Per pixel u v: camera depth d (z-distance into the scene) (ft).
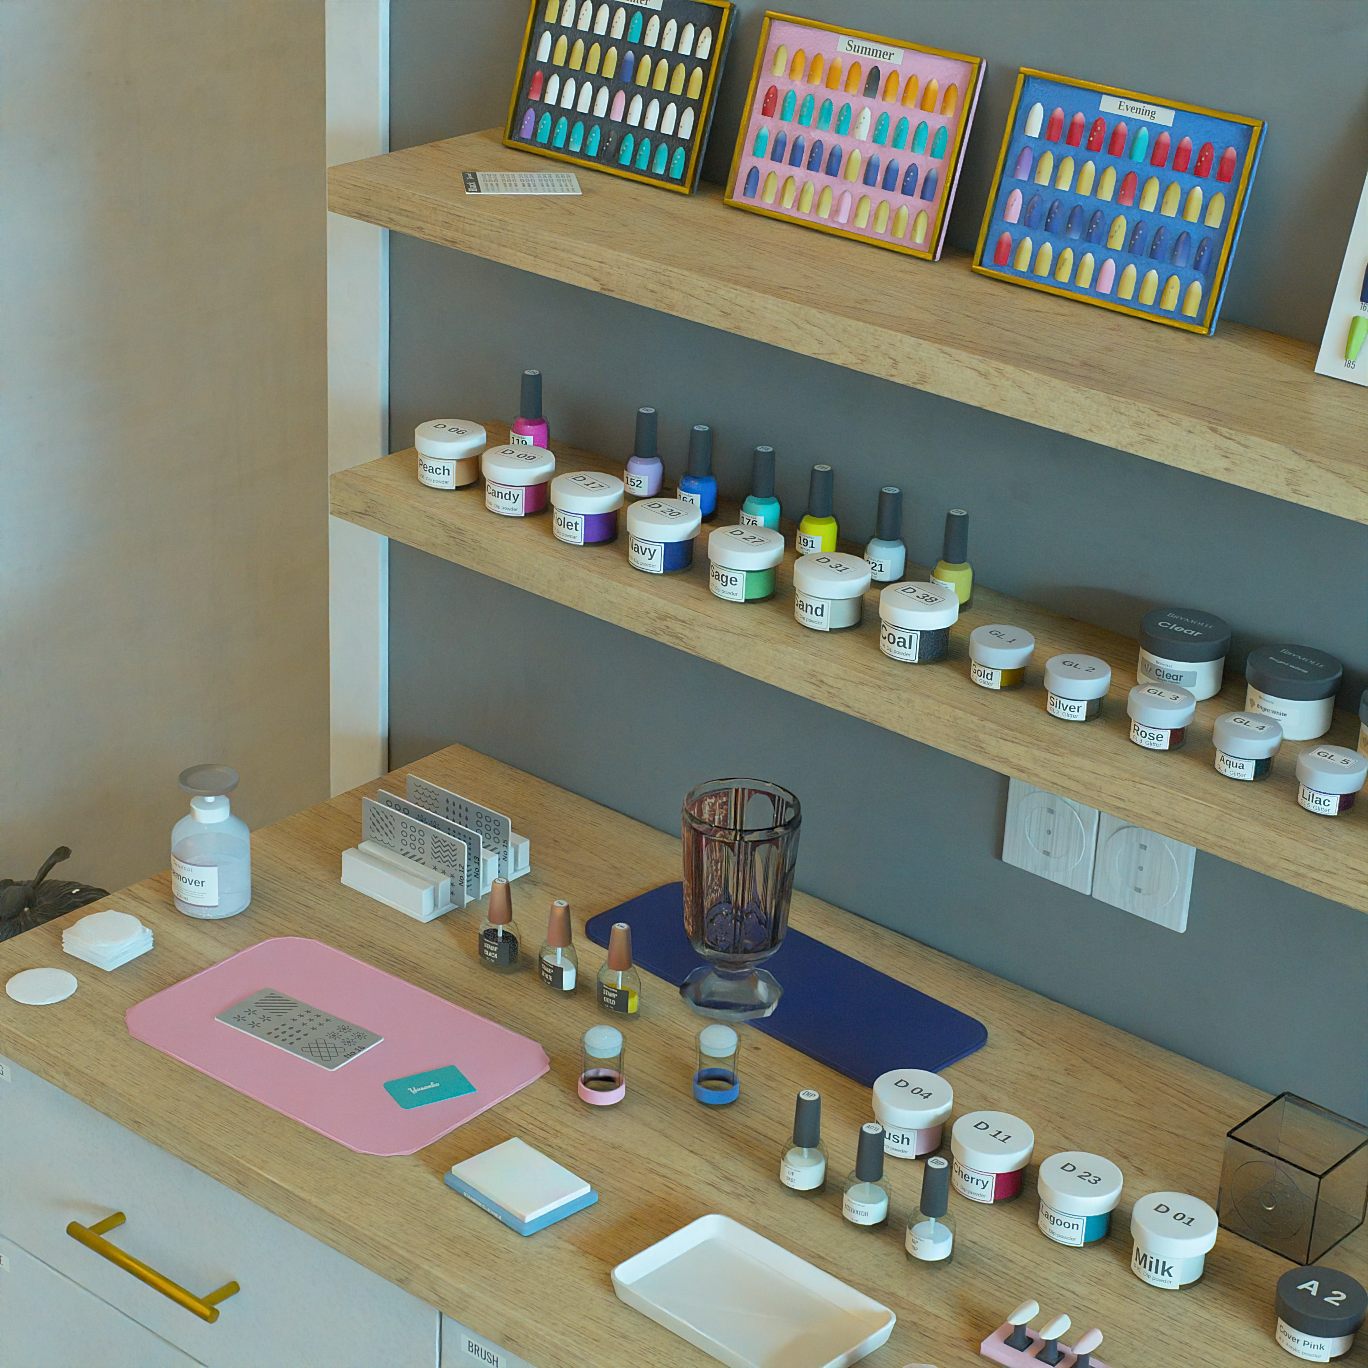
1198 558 7.293
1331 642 7.118
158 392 12.566
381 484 8.218
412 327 8.847
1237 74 6.838
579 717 8.872
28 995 7.732
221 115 12.356
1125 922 7.768
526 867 8.449
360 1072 7.474
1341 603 7.069
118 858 13.222
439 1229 6.897
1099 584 7.507
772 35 7.624
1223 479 6.397
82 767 12.900
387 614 9.279
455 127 8.493
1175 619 7.197
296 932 8.103
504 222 7.553
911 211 7.386
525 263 7.547
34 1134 7.752
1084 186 7.080
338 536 9.272
